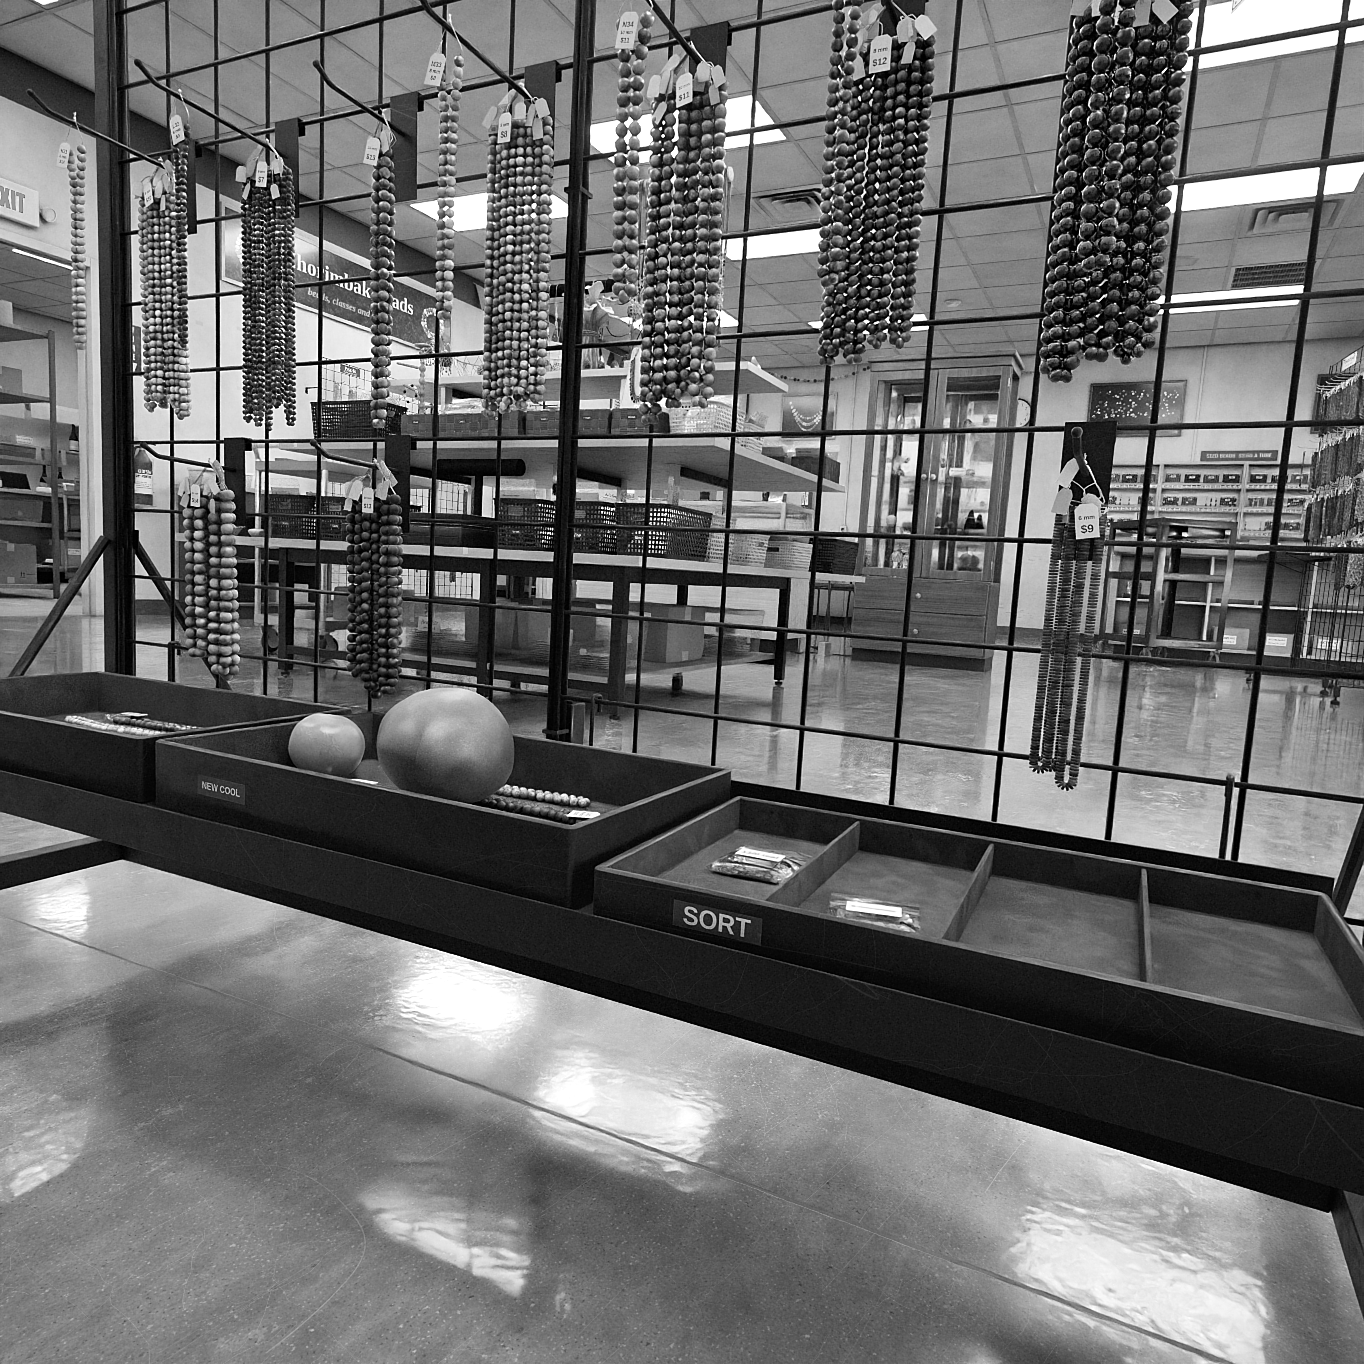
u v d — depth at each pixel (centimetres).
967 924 52.8
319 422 94.3
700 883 57.1
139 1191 66.5
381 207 83.5
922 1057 43.0
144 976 99.4
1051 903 57.3
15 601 662.5
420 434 326.4
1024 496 65.2
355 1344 54.7
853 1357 55.7
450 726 63.3
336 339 721.0
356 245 729.7
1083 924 54.0
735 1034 76.8
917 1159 75.2
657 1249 63.5
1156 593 664.9
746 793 74.9
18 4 465.5
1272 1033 37.9
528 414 306.1
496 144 78.5
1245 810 211.8
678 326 71.9
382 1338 55.2
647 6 432.7
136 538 109.0
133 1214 64.2
